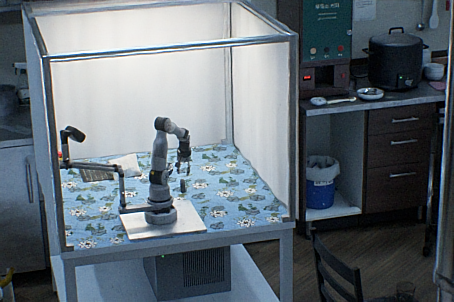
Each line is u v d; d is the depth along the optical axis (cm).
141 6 455.7
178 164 443.4
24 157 508.5
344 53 560.8
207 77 515.1
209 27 506.1
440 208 170.0
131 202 454.7
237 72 506.5
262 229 427.7
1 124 527.9
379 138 571.6
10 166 508.0
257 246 577.7
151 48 386.4
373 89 569.9
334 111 554.5
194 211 439.6
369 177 578.6
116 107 507.8
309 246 576.2
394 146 576.3
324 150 627.5
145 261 493.2
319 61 558.1
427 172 589.0
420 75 583.2
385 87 580.3
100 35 491.9
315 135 622.0
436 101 571.2
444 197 167.8
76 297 415.6
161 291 467.2
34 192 516.6
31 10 458.5
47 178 414.4
